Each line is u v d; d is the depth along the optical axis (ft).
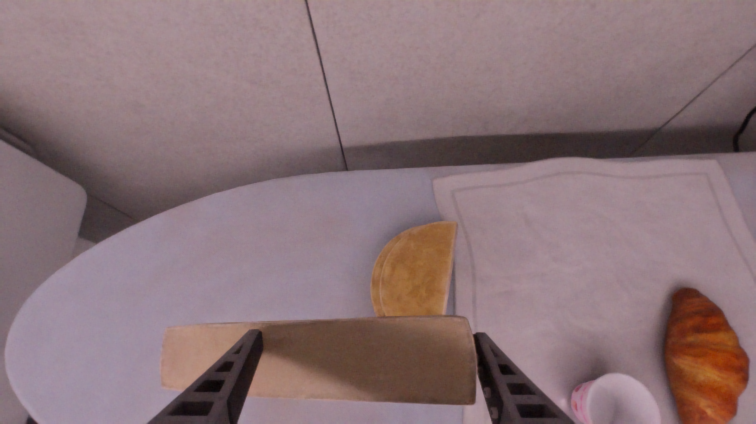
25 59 1.644
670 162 1.692
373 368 0.458
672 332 1.367
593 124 2.282
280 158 2.506
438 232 1.313
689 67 1.855
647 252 1.544
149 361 1.438
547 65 1.804
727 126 2.361
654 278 1.505
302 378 0.484
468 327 0.433
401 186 1.684
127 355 1.448
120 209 3.176
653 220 1.595
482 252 1.561
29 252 2.003
